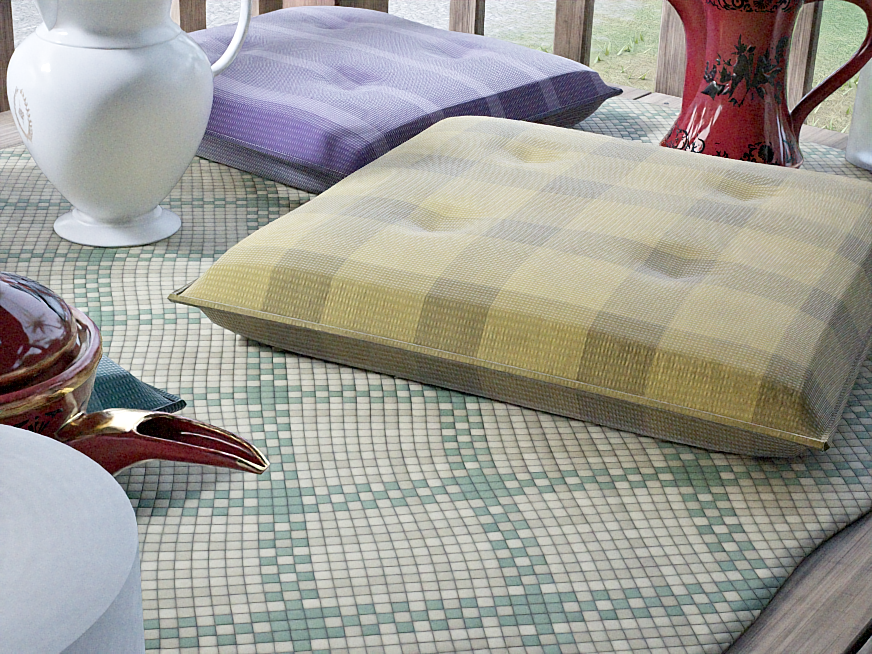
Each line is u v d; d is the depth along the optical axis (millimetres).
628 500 824
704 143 1278
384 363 939
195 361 959
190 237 1148
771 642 717
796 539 793
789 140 1290
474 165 1108
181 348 975
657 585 750
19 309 542
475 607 729
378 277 934
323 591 737
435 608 727
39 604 315
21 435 377
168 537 775
